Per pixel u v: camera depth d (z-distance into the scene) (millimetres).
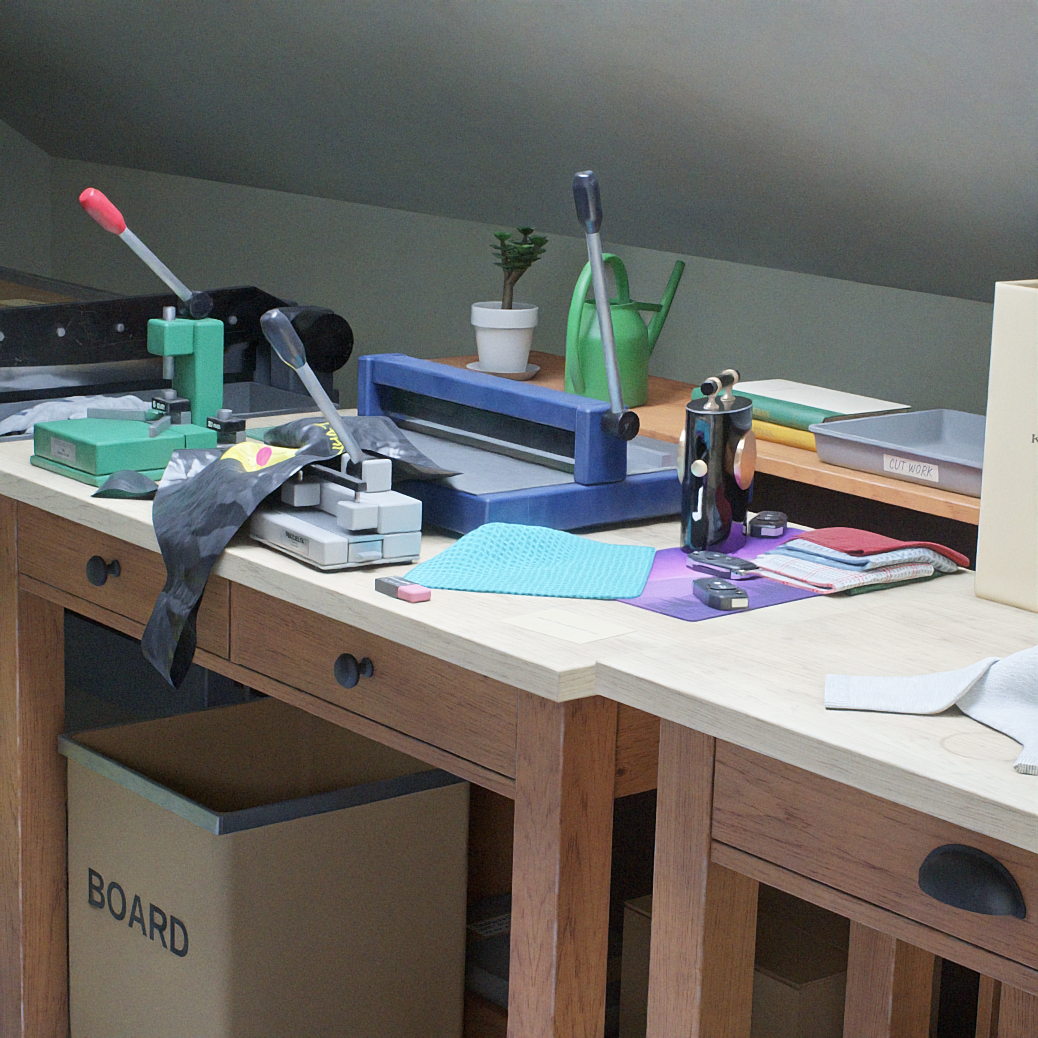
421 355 4482
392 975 2973
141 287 5204
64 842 3083
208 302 2926
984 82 2813
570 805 2230
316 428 2662
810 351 3737
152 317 3432
